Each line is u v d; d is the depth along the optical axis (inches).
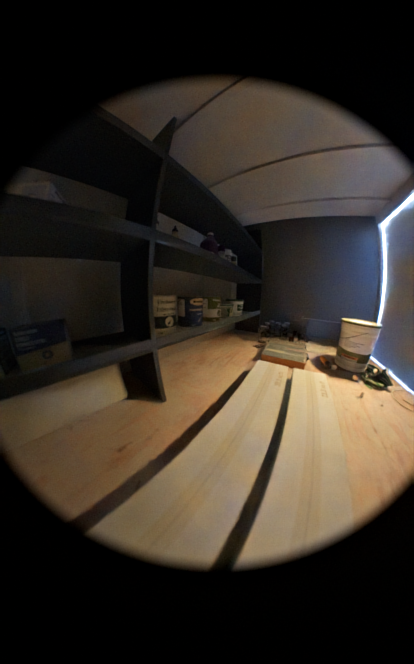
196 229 35.44
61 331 9.36
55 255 10.45
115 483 5.67
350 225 35.86
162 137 9.82
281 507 3.90
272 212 49.71
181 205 22.90
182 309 27.74
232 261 44.26
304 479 5.52
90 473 5.58
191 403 19.35
